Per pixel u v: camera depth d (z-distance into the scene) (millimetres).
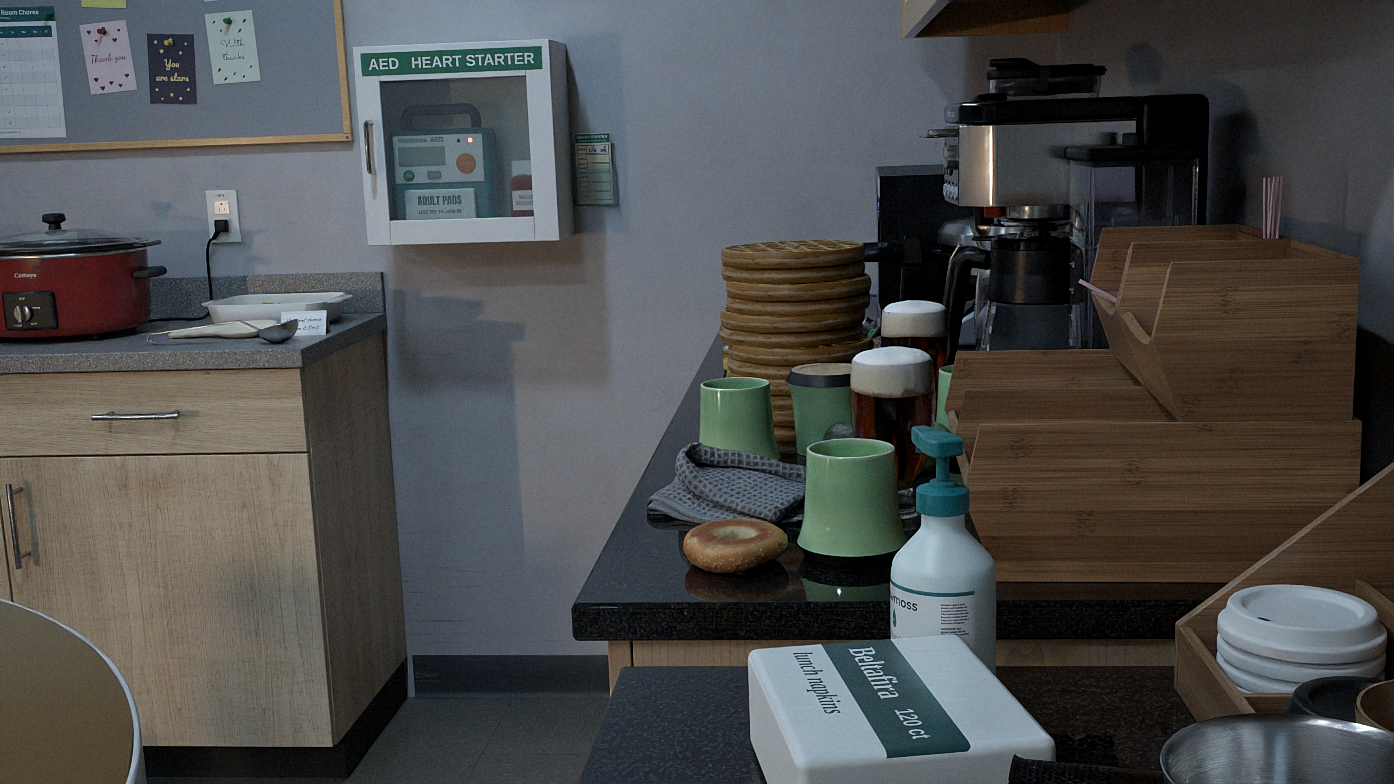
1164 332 1110
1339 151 1318
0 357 2707
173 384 2708
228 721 2826
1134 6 2190
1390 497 893
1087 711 901
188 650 2805
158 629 2803
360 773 2933
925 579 880
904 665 820
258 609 2777
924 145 2997
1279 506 1119
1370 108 1241
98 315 2836
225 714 2824
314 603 2765
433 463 3217
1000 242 1669
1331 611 859
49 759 408
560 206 2934
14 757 410
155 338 2862
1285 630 823
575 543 3222
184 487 2744
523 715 3195
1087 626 1107
